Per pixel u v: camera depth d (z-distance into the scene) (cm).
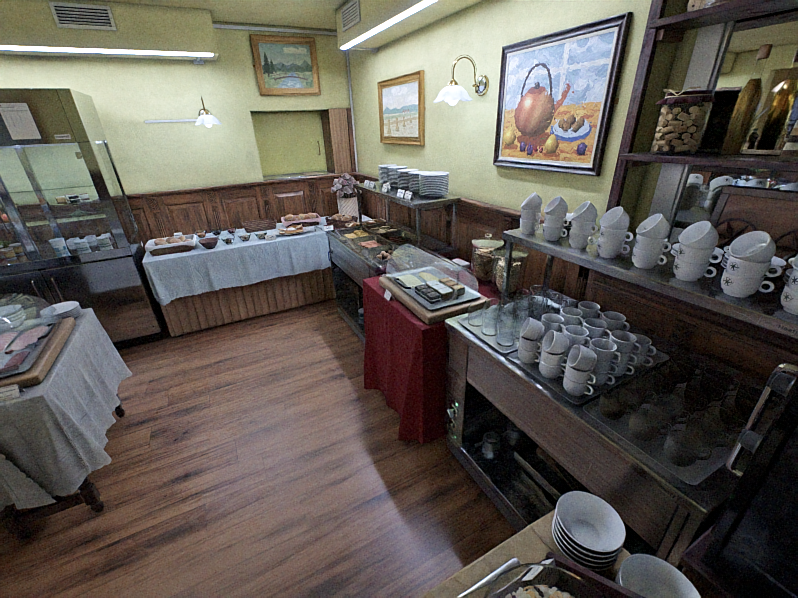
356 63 362.9
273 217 401.0
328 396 254.7
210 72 330.9
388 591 147.1
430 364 186.6
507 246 173.5
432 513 175.7
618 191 159.5
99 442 179.4
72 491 160.8
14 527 165.9
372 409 241.4
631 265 126.0
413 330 182.7
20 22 246.3
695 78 138.1
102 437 181.5
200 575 155.1
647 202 167.6
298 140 414.0
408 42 276.9
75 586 153.1
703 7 120.8
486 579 81.2
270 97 359.6
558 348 124.0
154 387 271.1
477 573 84.1
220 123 325.5
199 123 317.2
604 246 131.4
